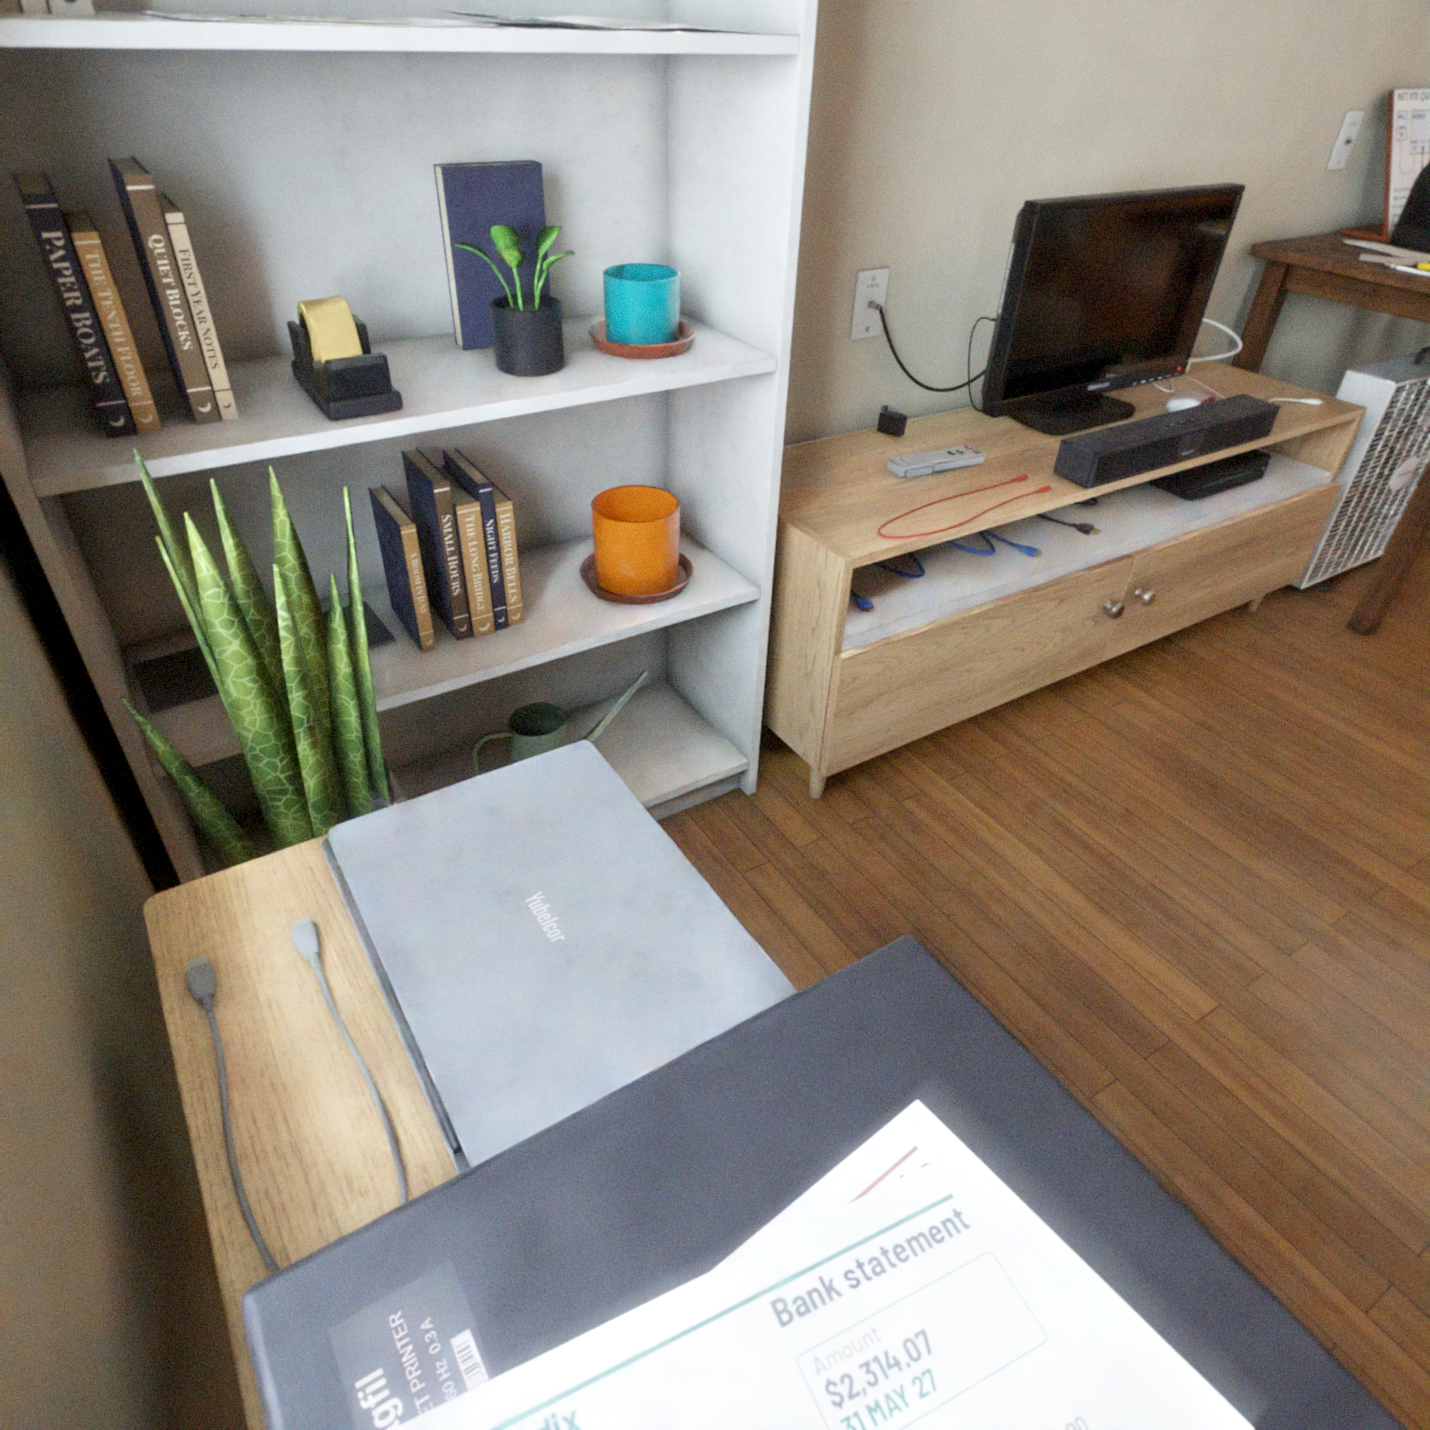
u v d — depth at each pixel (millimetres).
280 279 1146
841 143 1481
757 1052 401
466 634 1307
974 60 1530
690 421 1478
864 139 1498
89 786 950
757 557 1432
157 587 1255
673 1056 553
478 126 1174
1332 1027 1343
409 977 592
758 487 1372
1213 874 1577
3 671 731
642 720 1739
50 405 1022
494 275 1192
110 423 947
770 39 1022
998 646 1664
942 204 1645
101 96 975
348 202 1142
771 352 1251
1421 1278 1076
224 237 1094
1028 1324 320
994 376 1666
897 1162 364
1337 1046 1318
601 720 1591
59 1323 387
